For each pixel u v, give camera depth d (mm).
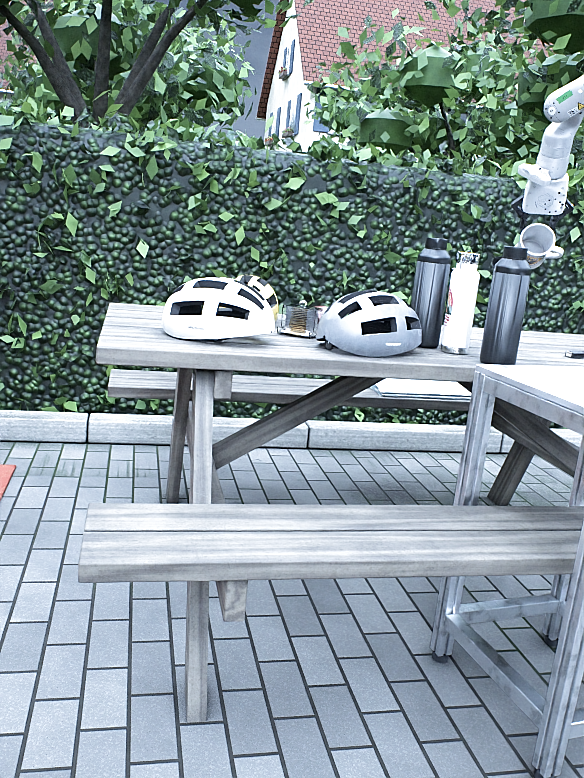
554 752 1380
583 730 1395
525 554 1411
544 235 1865
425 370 1681
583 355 2003
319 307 2058
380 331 1891
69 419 3071
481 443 1638
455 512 1590
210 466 1587
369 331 1888
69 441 3091
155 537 1328
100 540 1295
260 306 1688
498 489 2859
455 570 1369
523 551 1424
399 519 1521
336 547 1361
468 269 1809
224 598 1303
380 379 2026
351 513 1528
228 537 1358
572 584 1324
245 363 1587
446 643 1767
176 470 2460
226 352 1581
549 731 1378
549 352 2064
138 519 1397
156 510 1446
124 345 1548
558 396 1365
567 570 1425
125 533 1332
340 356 1668
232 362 1580
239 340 1747
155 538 1324
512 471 2761
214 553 1289
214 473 1793
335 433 3340
